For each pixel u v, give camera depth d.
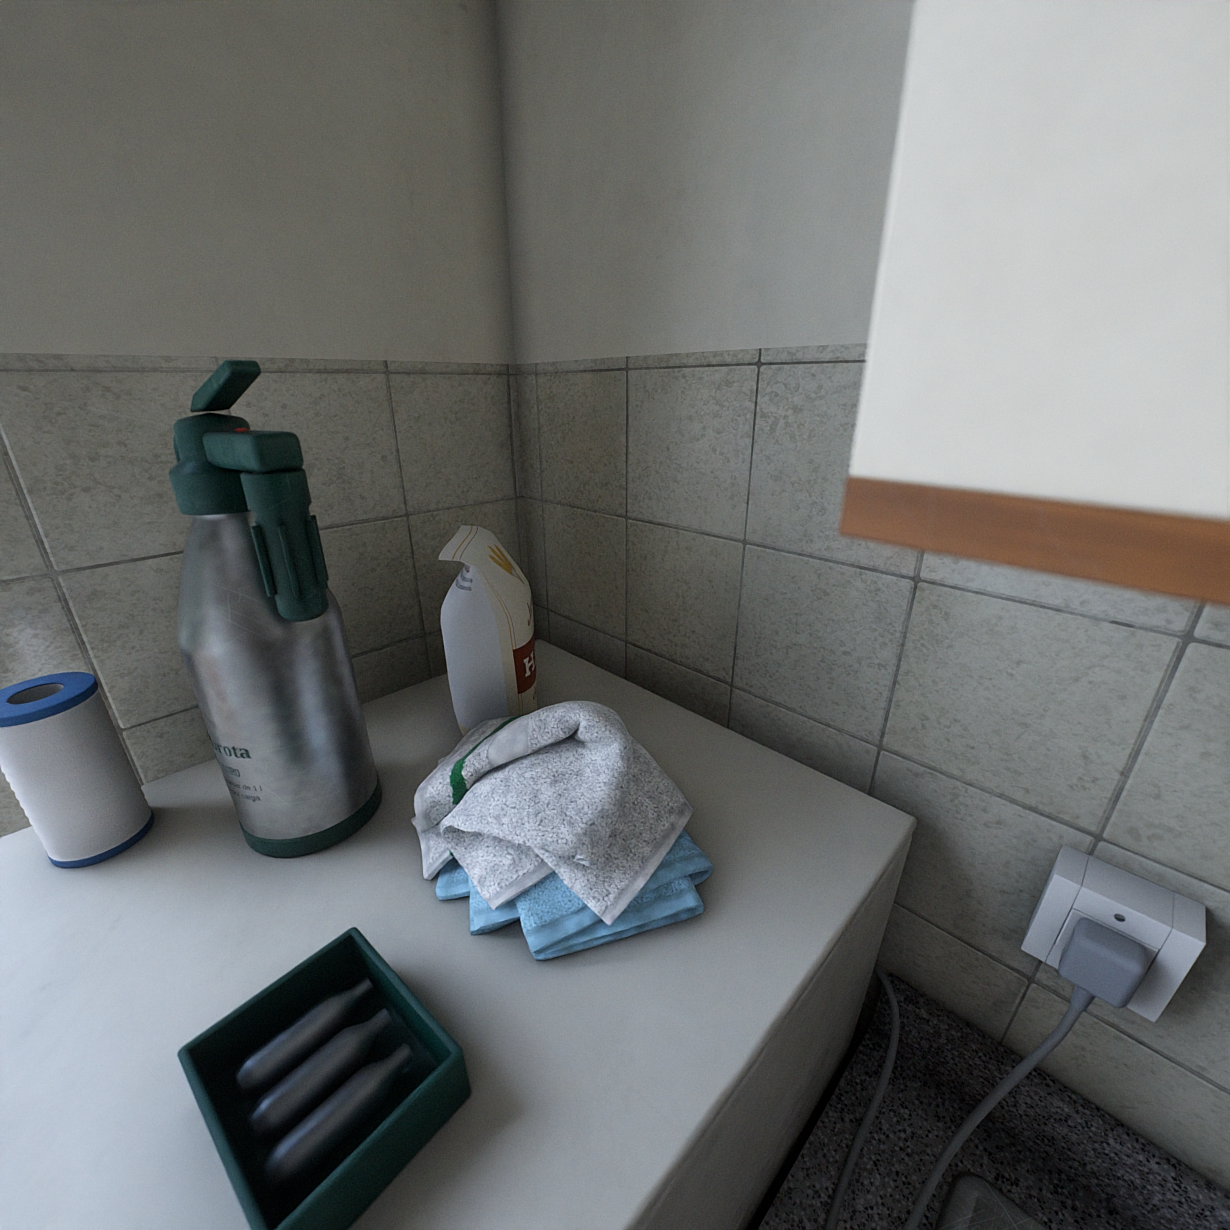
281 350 0.489
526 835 0.315
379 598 0.623
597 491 0.622
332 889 0.354
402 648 0.661
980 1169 0.425
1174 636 0.308
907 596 0.411
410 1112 0.216
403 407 0.583
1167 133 0.077
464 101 0.537
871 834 0.401
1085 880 0.349
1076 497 0.097
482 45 0.533
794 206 0.389
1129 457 0.090
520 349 0.649
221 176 0.425
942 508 0.112
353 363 0.535
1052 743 0.368
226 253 0.442
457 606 0.440
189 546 0.313
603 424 0.587
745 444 0.473
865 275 0.370
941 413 0.108
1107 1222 0.393
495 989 0.294
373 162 0.497
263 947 0.314
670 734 0.522
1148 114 0.078
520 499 0.724
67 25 0.347
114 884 0.353
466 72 0.530
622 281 0.517
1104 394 0.090
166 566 0.473
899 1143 0.442
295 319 0.490
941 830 0.442
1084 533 0.096
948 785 0.428
